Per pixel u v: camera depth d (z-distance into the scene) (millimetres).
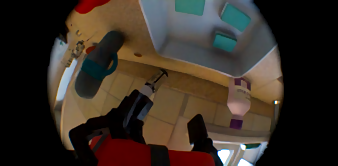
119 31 156
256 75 107
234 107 129
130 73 285
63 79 588
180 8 68
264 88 114
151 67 280
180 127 213
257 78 111
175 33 123
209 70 188
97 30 158
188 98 234
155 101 244
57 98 462
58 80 543
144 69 282
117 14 105
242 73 84
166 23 107
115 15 107
